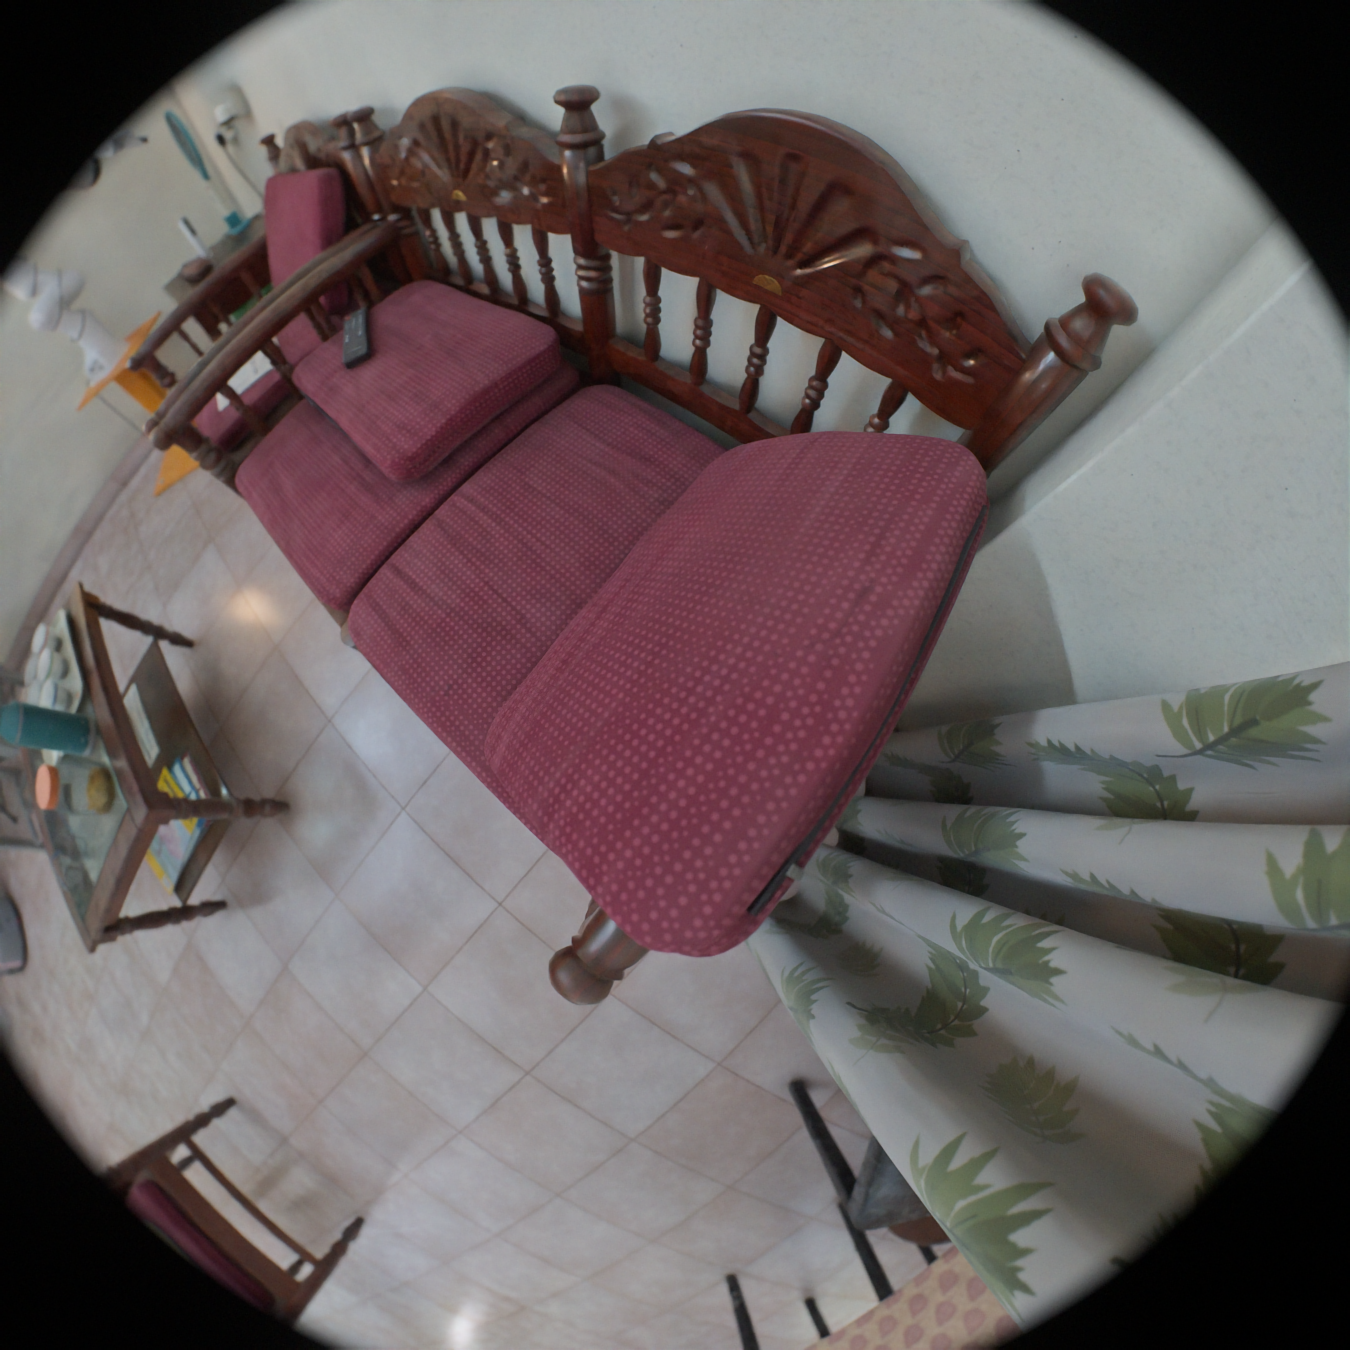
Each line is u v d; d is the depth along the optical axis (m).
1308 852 0.073
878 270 0.283
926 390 0.351
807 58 0.162
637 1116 0.739
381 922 0.840
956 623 0.515
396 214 0.528
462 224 0.561
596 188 0.347
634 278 0.512
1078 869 0.232
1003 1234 0.074
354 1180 0.615
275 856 0.861
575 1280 0.555
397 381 0.547
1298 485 0.110
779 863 0.236
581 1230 0.624
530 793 0.332
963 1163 0.128
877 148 0.194
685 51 0.192
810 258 0.311
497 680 0.516
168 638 0.890
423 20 0.182
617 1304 0.522
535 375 0.596
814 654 0.268
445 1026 0.783
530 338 0.569
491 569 0.552
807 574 0.304
